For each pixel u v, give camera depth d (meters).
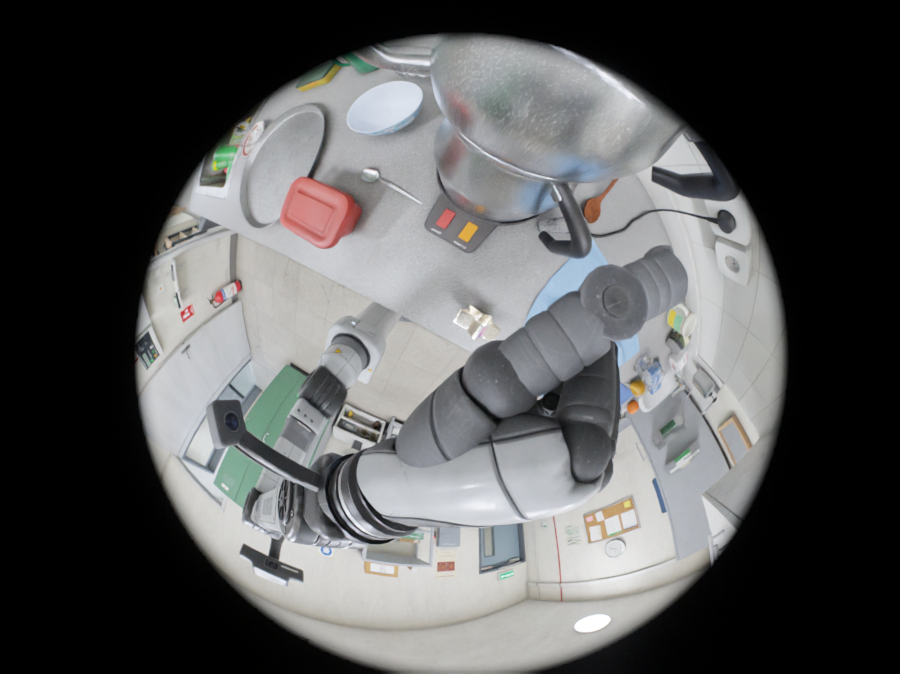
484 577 1.219
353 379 0.481
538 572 1.275
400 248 0.267
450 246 0.268
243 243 0.652
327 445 1.707
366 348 0.541
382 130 0.093
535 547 1.700
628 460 1.487
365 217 0.224
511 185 0.099
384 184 0.190
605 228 0.215
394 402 1.975
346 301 1.223
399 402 1.970
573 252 0.132
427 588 0.881
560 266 0.278
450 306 0.337
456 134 0.064
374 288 0.310
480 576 1.223
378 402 1.992
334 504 0.057
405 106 0.077
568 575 0.921
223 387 0.985
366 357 0.554
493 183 0.103
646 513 0.800
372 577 0.760
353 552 0.919
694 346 0.311
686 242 0.125
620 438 1.771
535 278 0.297
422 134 0.132
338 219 0.167
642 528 0.700
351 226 0.217
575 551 1.188
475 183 0.111
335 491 0.061
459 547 1.546
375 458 0.059
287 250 0.230
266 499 0.088
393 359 1.582
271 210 0.155
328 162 0.133
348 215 0.172
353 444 1.725
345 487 0.061
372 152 0.143
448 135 0.069
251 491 0.118
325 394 0.368
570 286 0.298
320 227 0.169
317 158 0.115
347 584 0.534
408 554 1.212
